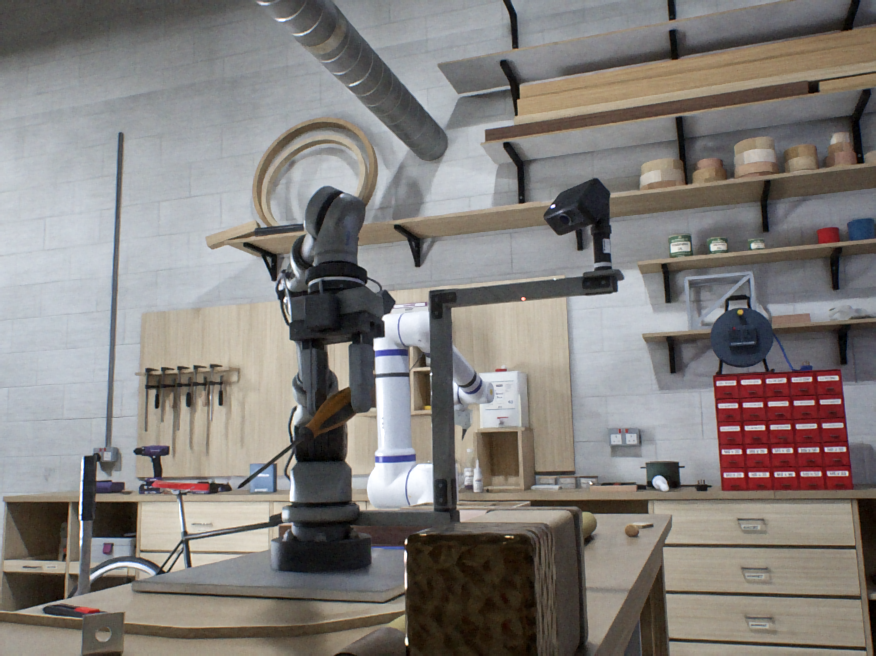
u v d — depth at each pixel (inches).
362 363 33.48
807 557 123.63
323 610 41.15
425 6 180.92
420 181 174.93
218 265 188.43
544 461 156.71
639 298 156.19
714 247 147.28
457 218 158.08
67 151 208.46
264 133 189.75
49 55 215.45
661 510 131.43
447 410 52.28
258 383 179.58
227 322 184.51
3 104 218.21
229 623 38.57
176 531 159.93
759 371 147.29
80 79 210.67
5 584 172.48
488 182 169.82
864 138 147.42
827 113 146.19
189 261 191.22
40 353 201.51
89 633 31.99
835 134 143.42
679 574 129.12
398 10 183.01
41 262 205.76
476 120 172.81
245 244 171.99
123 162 202.02
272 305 181.38
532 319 161.67
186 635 35.72
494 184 169.32
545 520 28.76
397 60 181.18
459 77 165.72
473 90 171.91
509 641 23.05
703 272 153.06
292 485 52.95
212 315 186.09
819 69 140.21
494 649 23.15
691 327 144.32
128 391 191.32
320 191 35.27
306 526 51.92
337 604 42.66
